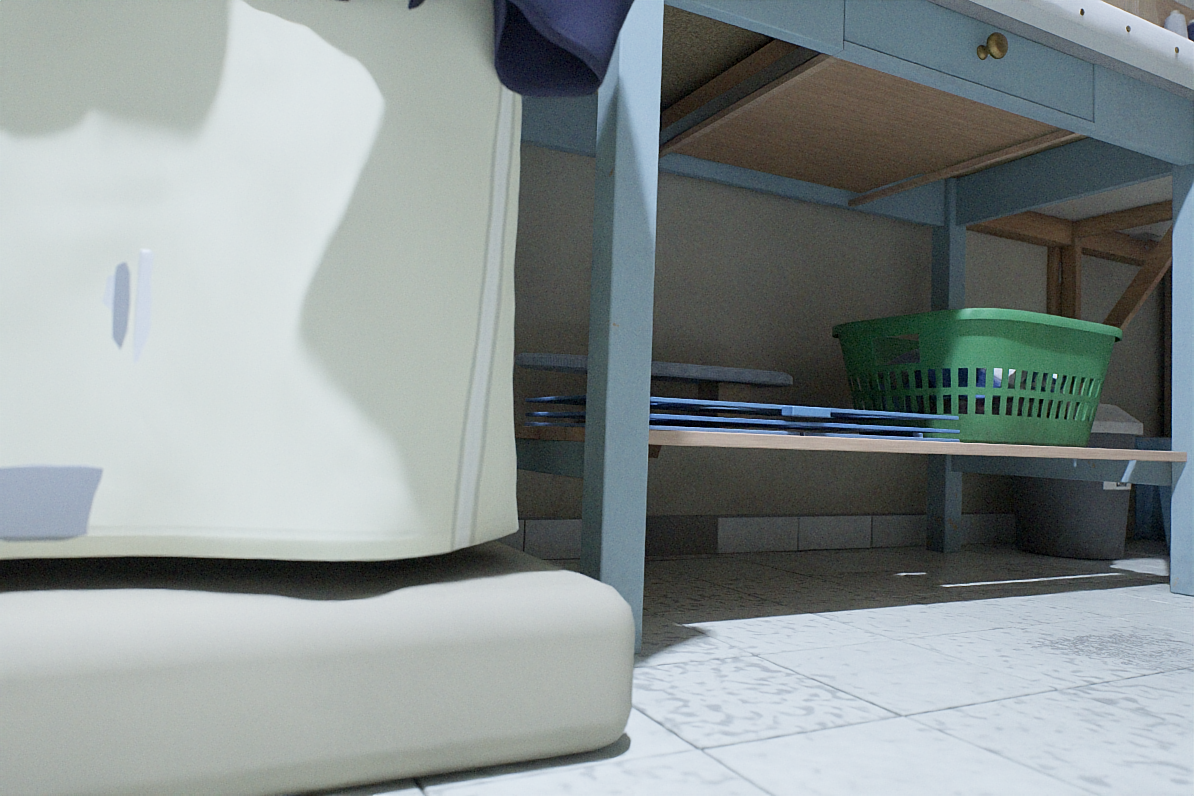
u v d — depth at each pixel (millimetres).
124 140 492
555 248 1457
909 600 1178
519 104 607
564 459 941
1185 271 1324
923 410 1349
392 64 533
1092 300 2126
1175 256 1339
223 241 504
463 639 508
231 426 497
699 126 1272
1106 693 751
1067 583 1380
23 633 415
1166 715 692
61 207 474
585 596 558
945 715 675
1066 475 1504
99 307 486
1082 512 1693
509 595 538
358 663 479
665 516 1538
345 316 507
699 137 1344
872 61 1018
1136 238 2124
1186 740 631
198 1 510
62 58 478
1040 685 769
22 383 466
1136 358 2205
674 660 813
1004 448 1115
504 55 576
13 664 407
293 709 462
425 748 496
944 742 612
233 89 512
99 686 421
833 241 1741
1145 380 2221
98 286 486
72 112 479
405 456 520
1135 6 2063
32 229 467
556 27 525
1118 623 1065
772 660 828
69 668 416
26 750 406
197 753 440
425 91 545
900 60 1033
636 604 830
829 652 867
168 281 498
